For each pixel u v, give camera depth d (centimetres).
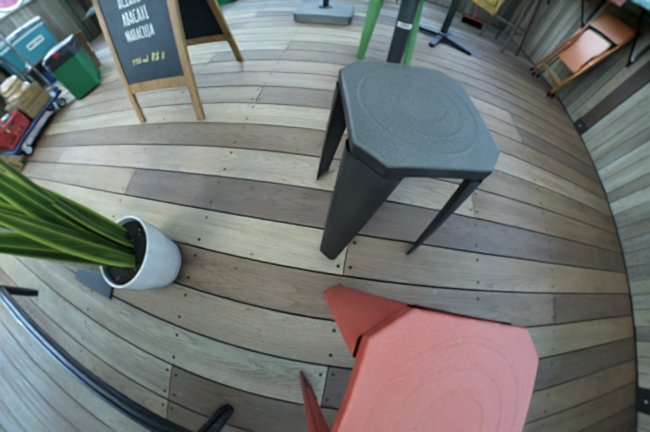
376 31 122.8
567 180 81.4
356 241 67.8
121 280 44.8
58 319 52.0
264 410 49.0
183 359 53.2
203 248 67.9
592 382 41.3
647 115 43.6
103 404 42.5
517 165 81.5
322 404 50.1
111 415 41.4
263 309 60.2
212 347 55.4
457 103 30.0
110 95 103.5
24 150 81.5
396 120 27.4
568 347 49.8
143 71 65.6
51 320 51.2
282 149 80.1
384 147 25.7
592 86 78.3
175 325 57.5
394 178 27.7
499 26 169.6
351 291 43.9
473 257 65.7
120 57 58.5
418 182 75.7
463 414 14.6
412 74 32.3
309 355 55.6
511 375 15.7
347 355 55.6
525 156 84.2
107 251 36.4
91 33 176.1
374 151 25.4
